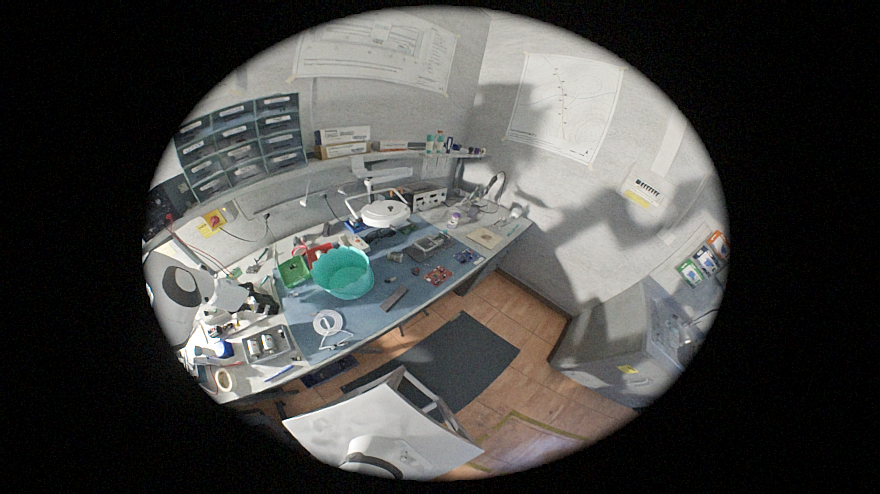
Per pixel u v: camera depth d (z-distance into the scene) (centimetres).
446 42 27.2
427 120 74.8
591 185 65.5
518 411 50.9
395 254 61.1
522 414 47.8
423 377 77.0
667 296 38.2
